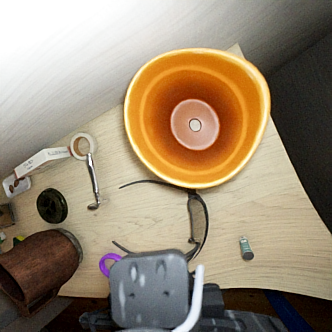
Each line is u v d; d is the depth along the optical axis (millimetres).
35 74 167
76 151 394
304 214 202
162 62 173
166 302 96
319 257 205
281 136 528
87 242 441
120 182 366
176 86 221
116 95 291
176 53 154
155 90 216
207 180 175
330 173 426
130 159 345
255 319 120
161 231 337
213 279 288
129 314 105
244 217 244
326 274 207
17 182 515
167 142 259
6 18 89
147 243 358
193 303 97
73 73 189
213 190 270
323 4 215
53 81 192
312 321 724
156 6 114
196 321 94
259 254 237
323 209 504
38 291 343
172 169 214
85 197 418
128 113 204
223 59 134
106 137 362
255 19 175
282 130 511
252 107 140
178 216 314
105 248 416
